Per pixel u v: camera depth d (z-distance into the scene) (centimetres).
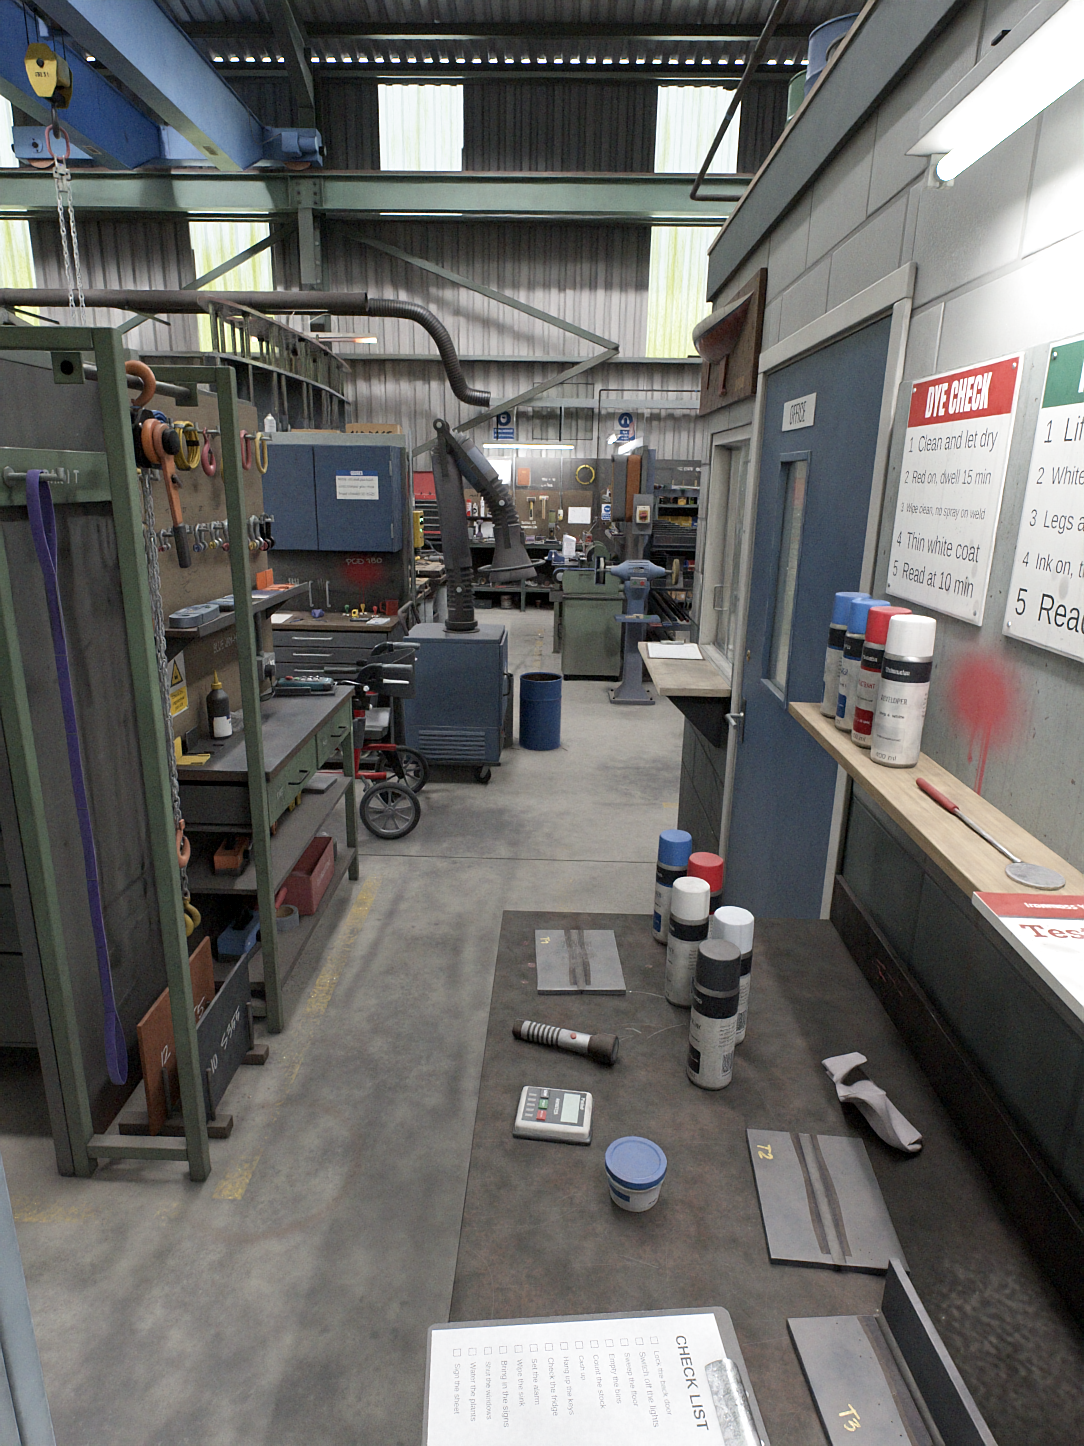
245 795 257.7
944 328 137.1
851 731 139.3
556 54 1030.8
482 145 1067.1
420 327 1125.1
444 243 1097.0
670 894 159.4
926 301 144.1
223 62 1048.6
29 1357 31.9
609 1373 84.1
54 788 204.2
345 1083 251.8
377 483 488.3
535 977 151.3
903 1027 135.8
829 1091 124.2
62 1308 182.8
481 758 490.4
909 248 151.7
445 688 480.5
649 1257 97.2
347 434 510.1
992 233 122.5
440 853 406.3
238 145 921.5
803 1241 98.4
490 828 436.1
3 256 1120.1
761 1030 137.7
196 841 283.1
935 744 126.5
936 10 137.0
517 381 1143.3
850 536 179.2
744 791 272.8
